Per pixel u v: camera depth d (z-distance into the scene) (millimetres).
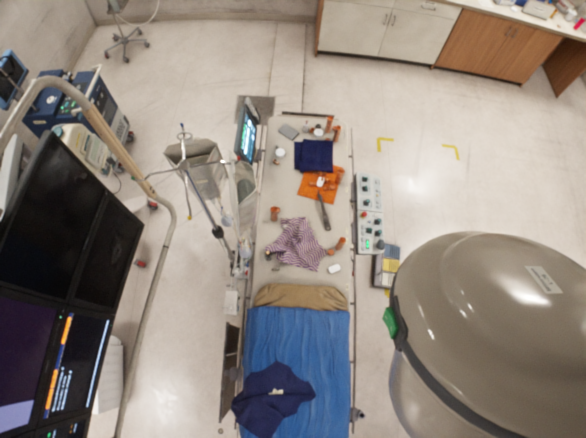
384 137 2957
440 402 229
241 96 3049
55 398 903
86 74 2053
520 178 2895
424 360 240
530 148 3045
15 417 719
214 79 3121
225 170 952
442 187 2799
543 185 2886
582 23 2487
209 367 2178
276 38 3386
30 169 720
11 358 704
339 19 2836
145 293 2339
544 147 3068
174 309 2311
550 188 2880
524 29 2620
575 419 173
